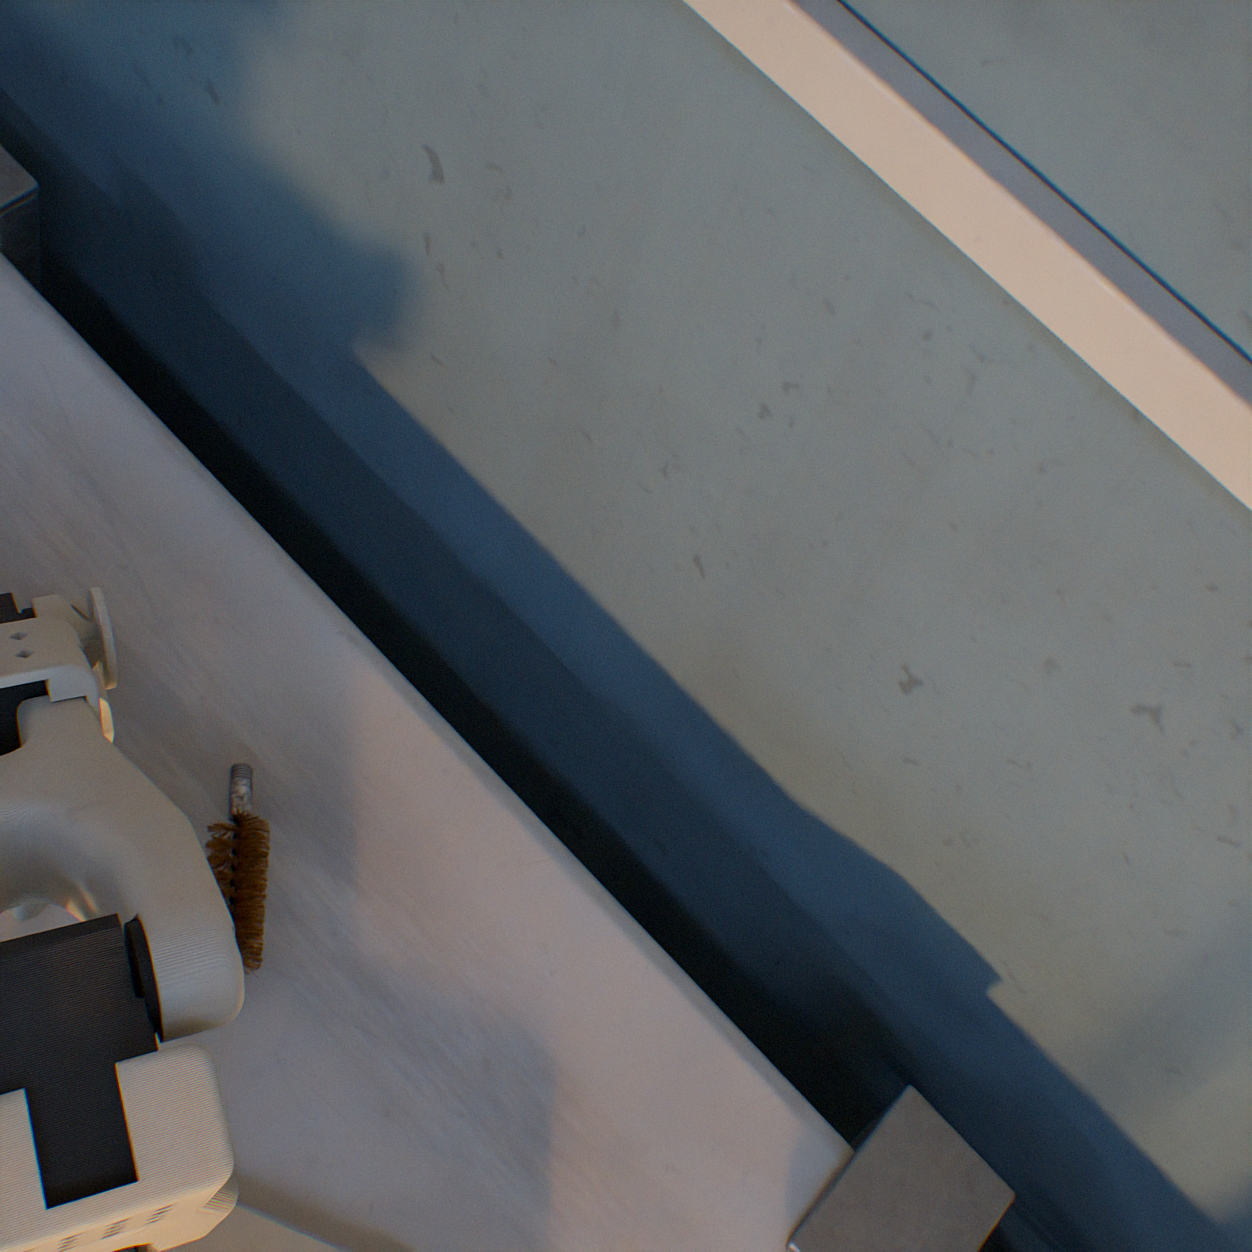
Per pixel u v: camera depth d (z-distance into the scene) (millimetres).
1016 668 605
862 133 513
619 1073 628
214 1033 597
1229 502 512
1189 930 613
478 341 717
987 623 604
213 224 809
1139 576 548
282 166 748
